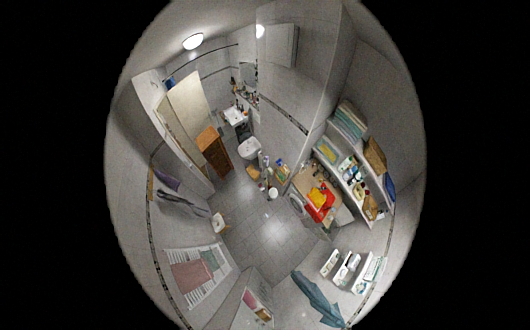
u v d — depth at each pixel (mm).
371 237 460
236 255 1530
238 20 547
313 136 846
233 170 2466
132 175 260
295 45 372
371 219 551
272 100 882
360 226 781
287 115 817
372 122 528
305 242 1640
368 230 578
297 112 702
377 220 509
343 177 861
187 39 428
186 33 308
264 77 790
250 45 1126
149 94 428
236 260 1476
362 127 532
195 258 616
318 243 1538
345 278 398
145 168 486
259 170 2467
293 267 1394
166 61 653
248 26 858
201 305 237
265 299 650
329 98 556
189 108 1452
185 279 303
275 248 1623
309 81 477
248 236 1744
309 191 1292
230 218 1909
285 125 909
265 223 1880
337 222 1305
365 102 520
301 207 1444
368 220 593
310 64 402
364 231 641
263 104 1045
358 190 762
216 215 1588
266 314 445
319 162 1516
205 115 1873
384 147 461
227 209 2001
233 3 189
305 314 313
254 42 1028
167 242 431
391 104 245
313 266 1047
